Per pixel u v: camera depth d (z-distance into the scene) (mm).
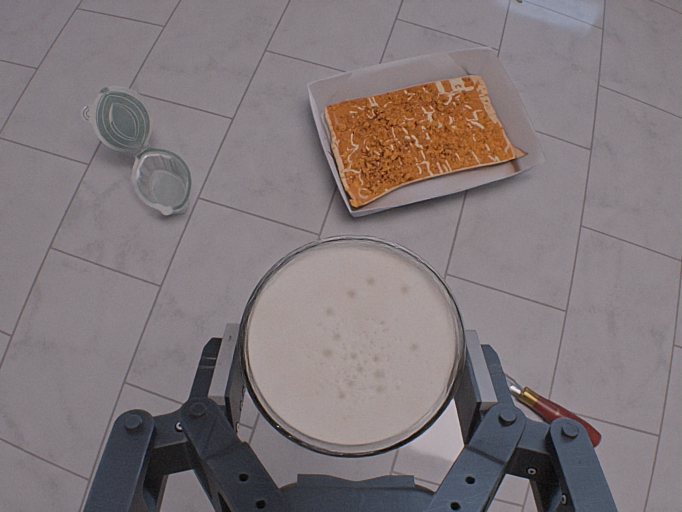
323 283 178
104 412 448
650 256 525
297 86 558
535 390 477
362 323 179
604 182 547
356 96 543
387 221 518
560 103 574
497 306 499
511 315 497
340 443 180
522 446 149
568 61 594
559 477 138
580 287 510
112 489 124
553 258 517
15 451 430
